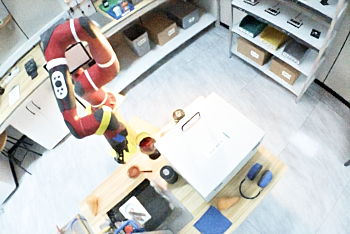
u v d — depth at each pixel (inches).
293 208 62.12
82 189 75.06
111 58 39.69
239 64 96.39
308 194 63.48
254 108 83.74
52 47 27.75
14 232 65.32
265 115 81.48
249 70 93.87
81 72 43.32
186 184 42.49
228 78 93.02
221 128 37.86
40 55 67.50
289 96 84.29
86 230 38.37
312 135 74.15
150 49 99.47
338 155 68.15
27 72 60.41
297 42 75.41
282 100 83.80
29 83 60.16
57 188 76.11
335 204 59.38
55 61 28.08
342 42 61.84
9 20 51.15
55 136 81.07
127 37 96.61
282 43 75.06
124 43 106.21
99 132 30.97
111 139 33.21
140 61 97.10
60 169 80.59
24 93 58.07
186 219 38.56
